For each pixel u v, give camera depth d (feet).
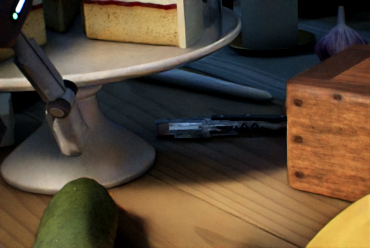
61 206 1.676
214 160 2.271
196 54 1.878
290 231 1.852
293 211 1.946
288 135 2.015
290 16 3.246
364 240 1.283
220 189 2.088
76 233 1.555
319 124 1.944
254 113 2.621
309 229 1.856
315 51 2.971
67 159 2.140
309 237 1.820
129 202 2.046
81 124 1.427
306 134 1.974
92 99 2.208
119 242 1.849
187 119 2.462
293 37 3.286
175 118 2.485
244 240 1.824
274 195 2.036
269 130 2.443
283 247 1.784
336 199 1.994
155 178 2.178
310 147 1.979
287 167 2.196
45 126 2.218
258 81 2.925
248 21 3.266
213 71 3.077
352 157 1.917
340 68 2.061
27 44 1.270
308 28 3.631
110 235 1.690
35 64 1.290
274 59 3.194
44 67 1.306
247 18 3.266
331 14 3.886
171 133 2.472
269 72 3.027
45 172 2.131
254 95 2.701
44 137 2.198
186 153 2.332
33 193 2.131
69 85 1.366
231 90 2.757
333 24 3.673
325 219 1.898
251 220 1.914
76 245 1.520
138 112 2.696
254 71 3.048
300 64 3.107
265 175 2.155
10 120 2.443
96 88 2.180
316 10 3.964
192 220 1.932
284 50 3.205
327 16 3.852
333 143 1.936
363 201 1.345
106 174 2.130
